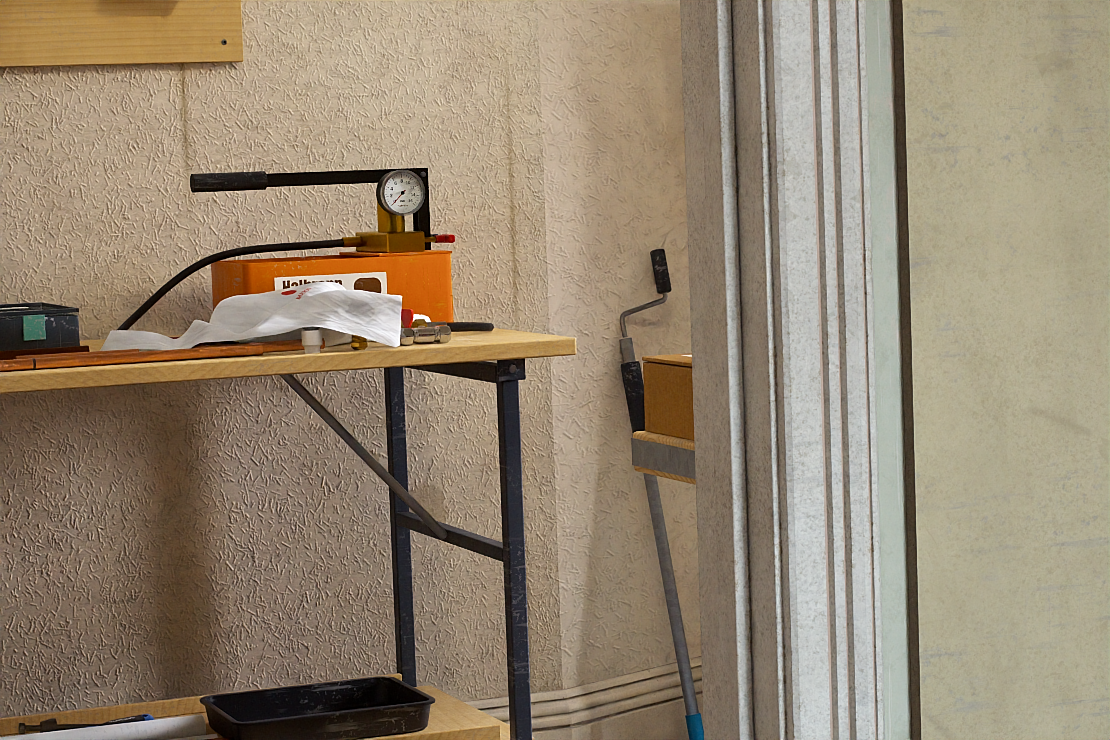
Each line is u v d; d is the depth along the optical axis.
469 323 3.698
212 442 4.041
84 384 3.310
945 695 1.913
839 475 1.860
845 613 1.871
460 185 4.174
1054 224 1.924
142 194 3.975
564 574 4.292
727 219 1.879
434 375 4.177
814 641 1.866
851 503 1.859
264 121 4.042
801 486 1.854
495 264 4.206
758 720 1.907
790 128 1.834
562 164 4.259
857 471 1.857
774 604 1.871
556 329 4.261
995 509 1.919
